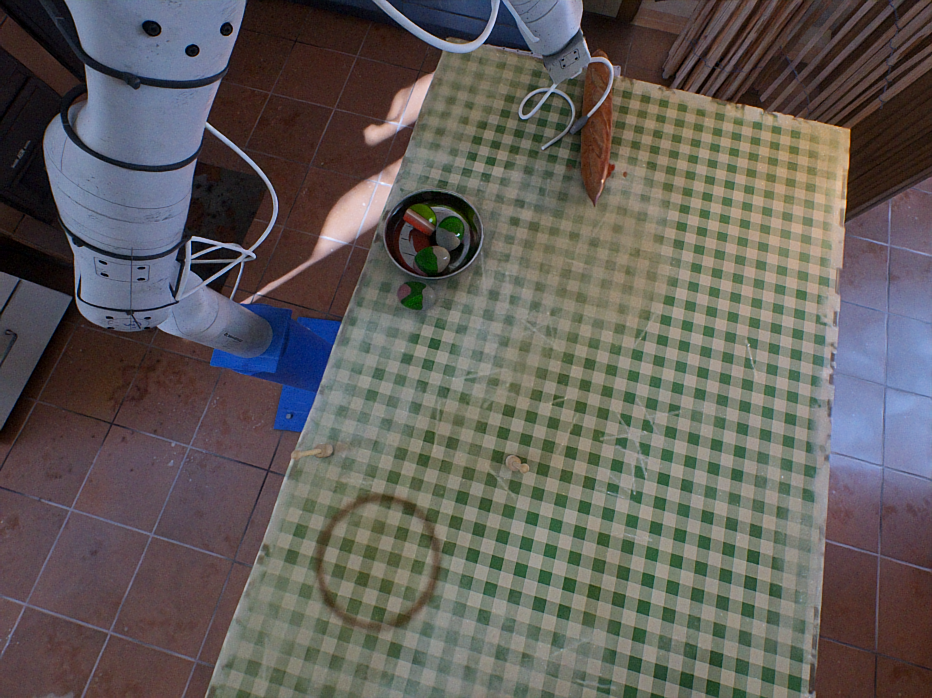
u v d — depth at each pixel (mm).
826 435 568
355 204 1497
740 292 616
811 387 583
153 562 1207
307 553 525
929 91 1141
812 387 583
